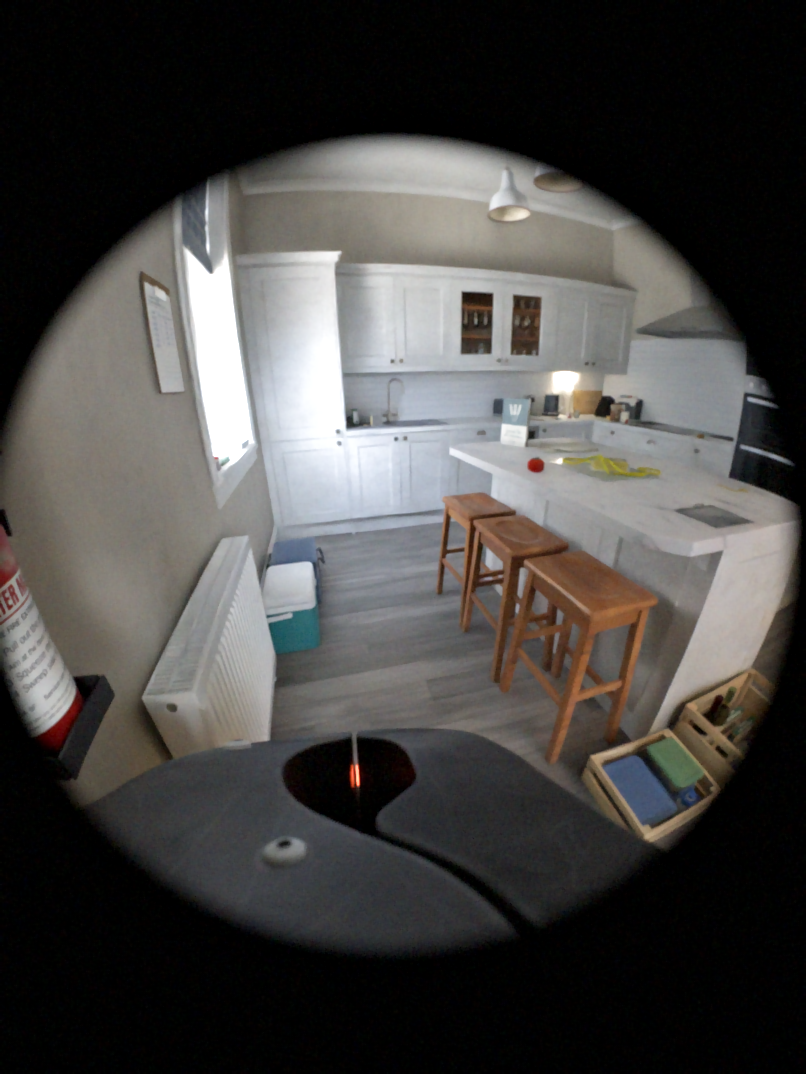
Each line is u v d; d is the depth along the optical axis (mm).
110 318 656
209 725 691
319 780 71
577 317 3191
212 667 774
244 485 1997
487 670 1672
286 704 1526
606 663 1399
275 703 1532
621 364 3469
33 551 428
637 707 1232
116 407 692
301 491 3021
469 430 3120
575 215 3044
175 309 1064
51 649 313
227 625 939
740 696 1222
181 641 764
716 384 2584
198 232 1623
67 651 475
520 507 1923
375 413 3488
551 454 1728
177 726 654
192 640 768
